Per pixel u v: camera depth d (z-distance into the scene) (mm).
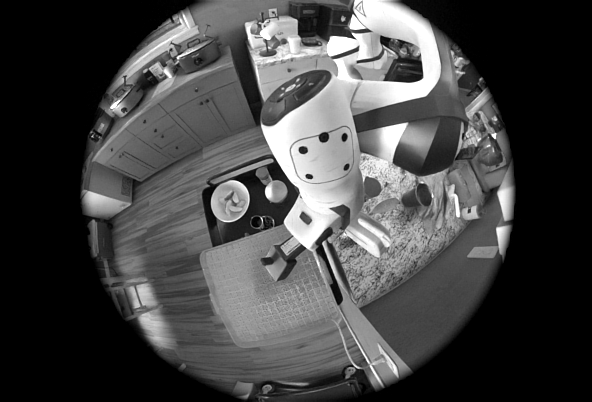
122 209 1355
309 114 89
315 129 96
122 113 647
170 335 955
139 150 1037
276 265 202
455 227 466
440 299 234
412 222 481
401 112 98
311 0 656
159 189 1483
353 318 571
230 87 1000
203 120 1193
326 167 119
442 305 210
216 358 925
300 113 89
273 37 689
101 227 1082
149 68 630
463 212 471
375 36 295
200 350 940
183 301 1126
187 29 578
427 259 438
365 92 125
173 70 790
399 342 188
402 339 192
